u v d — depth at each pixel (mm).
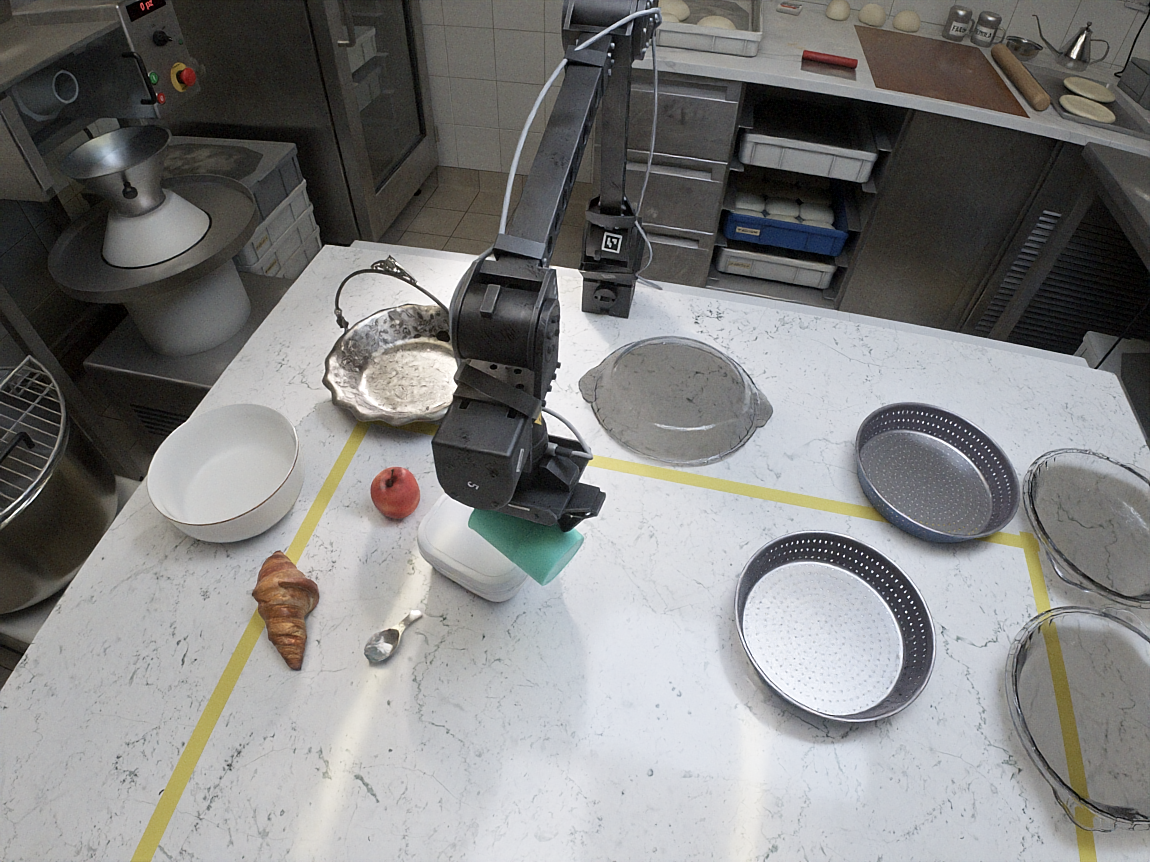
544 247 486
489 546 740
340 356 967
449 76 2490
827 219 2103
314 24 1743
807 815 619
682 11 1760
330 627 745
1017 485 832
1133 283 1714
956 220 1740
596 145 1841
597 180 1925
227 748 651
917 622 726
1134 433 961
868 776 642
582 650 733
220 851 585
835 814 619
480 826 613
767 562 790
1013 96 1568
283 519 839
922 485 888
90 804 603
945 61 1711
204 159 1942
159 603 756
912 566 805
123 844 581
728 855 597
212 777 631
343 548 813
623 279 1020
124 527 824
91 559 791
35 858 563
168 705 677
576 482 576
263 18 1750
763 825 614
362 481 881
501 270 480
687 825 615
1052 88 1648
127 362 1506
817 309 1143
